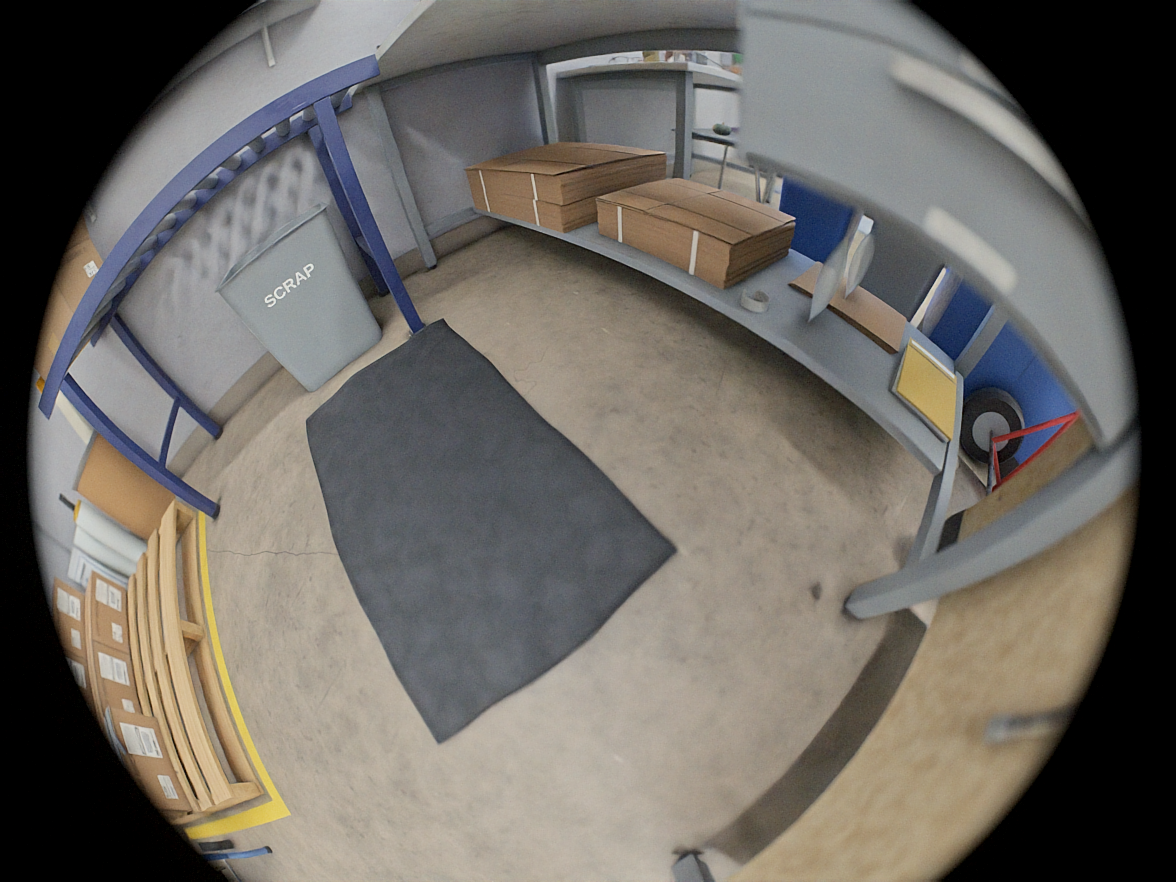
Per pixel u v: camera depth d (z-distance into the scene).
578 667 0.488
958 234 0.103
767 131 0.172
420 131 0.803
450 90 0.727
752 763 0.360
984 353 0.448
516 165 0.829
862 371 0.519
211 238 0.501
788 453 0.654
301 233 0.560
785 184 0.716
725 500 0.617
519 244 1.240
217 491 0.737
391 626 0.519
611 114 1.190
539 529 0.607
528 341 0.891
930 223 0.119
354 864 0.208
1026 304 0.076
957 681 0.150
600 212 0.776
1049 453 0.144
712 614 0.512
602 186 0.806
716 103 1.408
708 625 0.504
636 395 0.763
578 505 0.624
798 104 0.132
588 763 0.397
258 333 0.635
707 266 0.646
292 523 0.658
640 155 0.805
